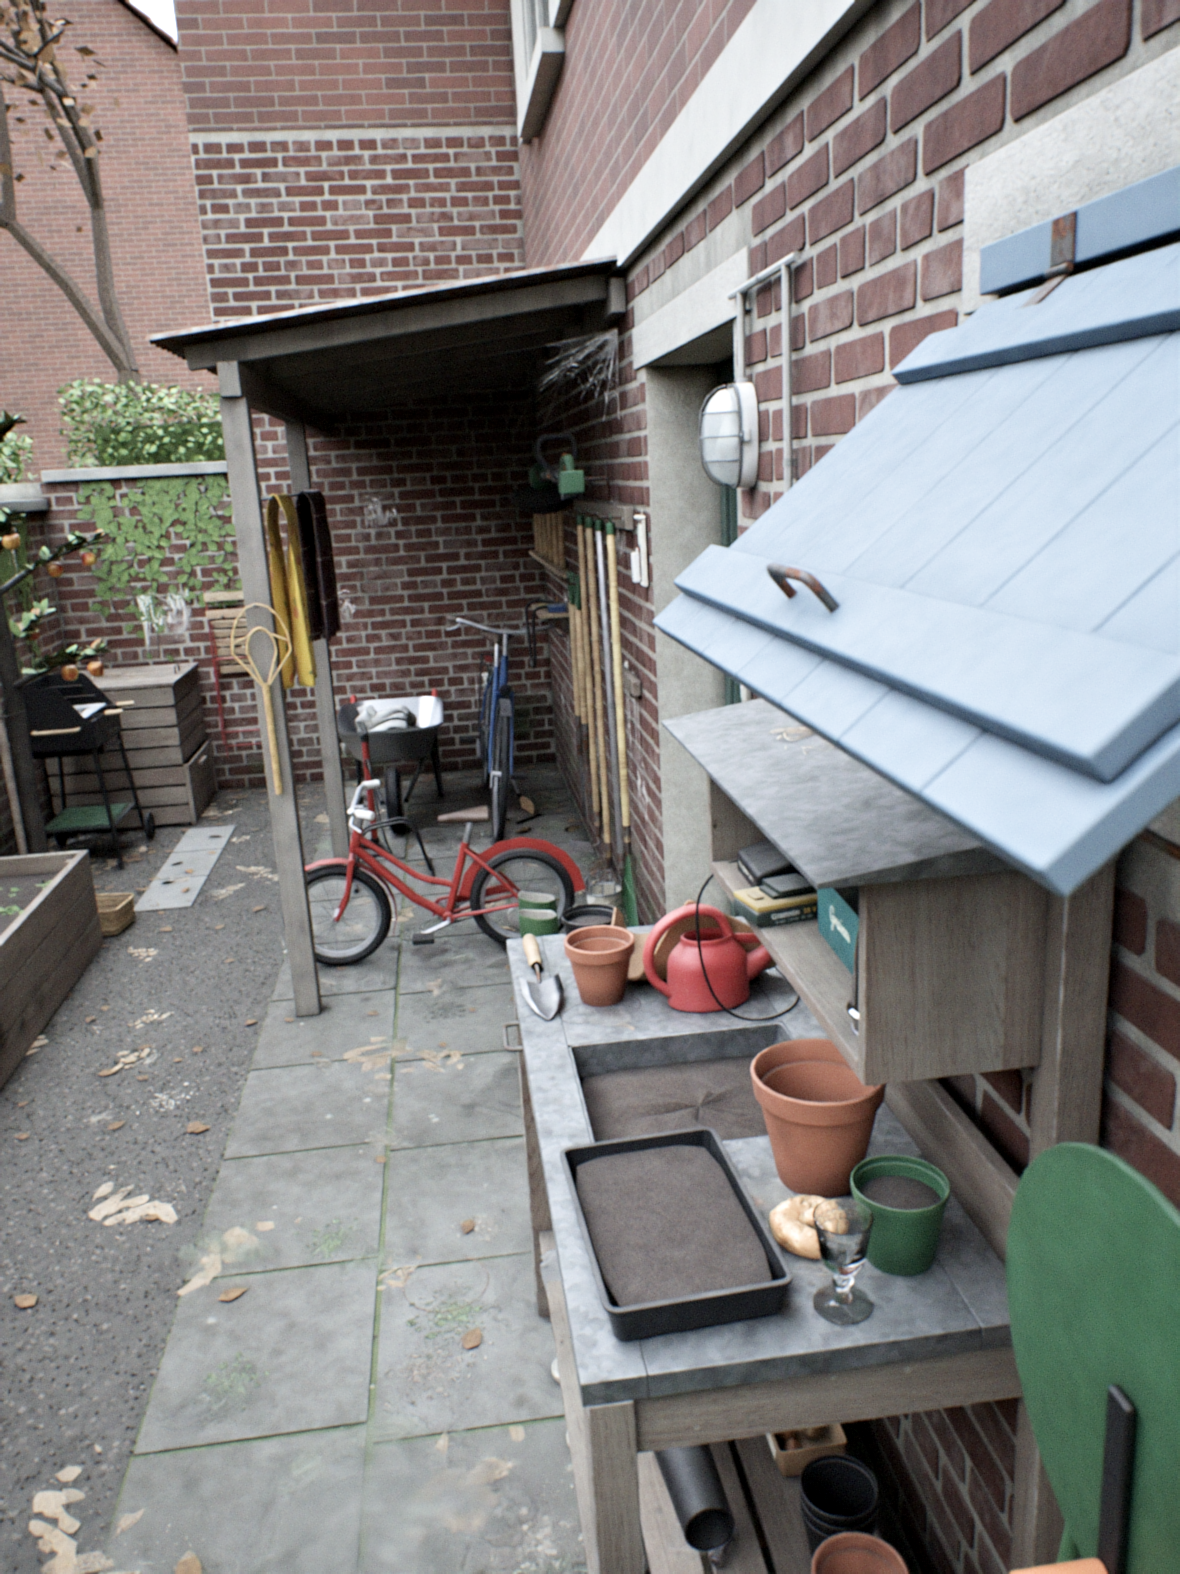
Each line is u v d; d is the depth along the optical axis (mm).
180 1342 2502
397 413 6684
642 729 3933
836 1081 1553
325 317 3535
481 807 4328
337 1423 2262
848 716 722
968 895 1156
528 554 6967
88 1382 2408
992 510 800
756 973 2023
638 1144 1539
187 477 6622
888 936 1155
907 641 693
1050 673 544
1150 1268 745
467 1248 2755
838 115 1716
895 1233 1306
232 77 6179
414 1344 2458
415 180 6411
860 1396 1262
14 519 4531
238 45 6147
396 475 6769
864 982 1165
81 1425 2297
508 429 6785
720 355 3154
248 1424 2272
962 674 609
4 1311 2633
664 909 3799
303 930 3931
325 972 4357
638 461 3594
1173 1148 1103
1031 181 1193
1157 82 983
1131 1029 1157
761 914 1553
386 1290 2626
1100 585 611
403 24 6219
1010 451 860
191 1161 3182
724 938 1985
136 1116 3428
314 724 7050
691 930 2027
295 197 6357
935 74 1396
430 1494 2092
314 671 4018
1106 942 1151
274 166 6306
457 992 4125
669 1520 1775
